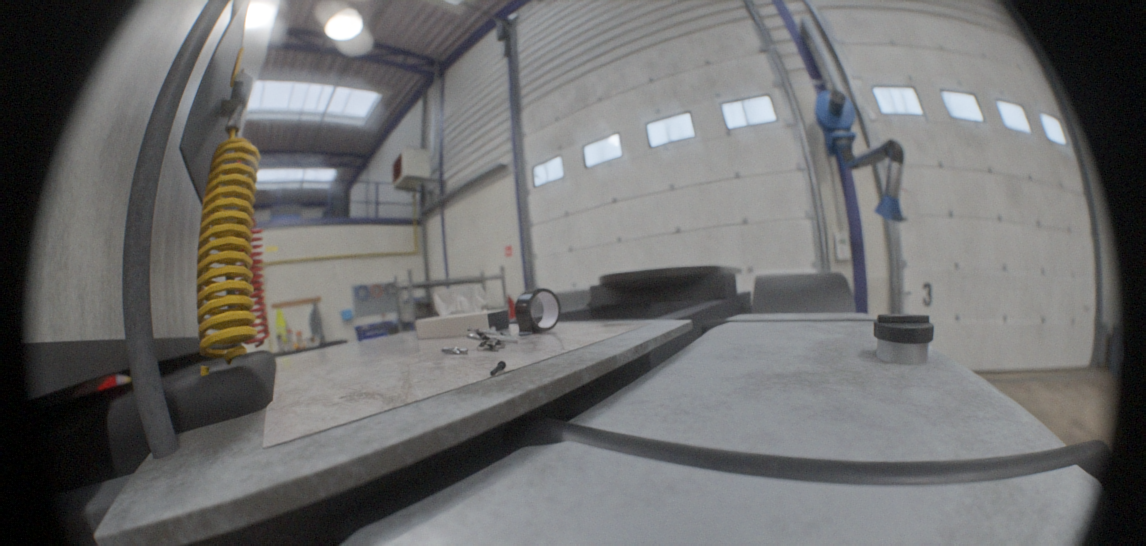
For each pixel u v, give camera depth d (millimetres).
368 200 10343
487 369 364
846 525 98
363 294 6302
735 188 3117
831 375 299
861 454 146
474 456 350
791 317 803
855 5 1278
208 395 181
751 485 155
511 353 458
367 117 7643
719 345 552
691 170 3385
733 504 143
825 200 2546
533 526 150
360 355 614
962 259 1510
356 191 11486
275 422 198
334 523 209
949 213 1517
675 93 3225
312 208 12500
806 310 1328
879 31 1245
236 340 261
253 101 4406
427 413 228
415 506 184
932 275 1827
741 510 137
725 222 3283
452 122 6241
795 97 2320
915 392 193
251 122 4913
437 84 5971
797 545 100
